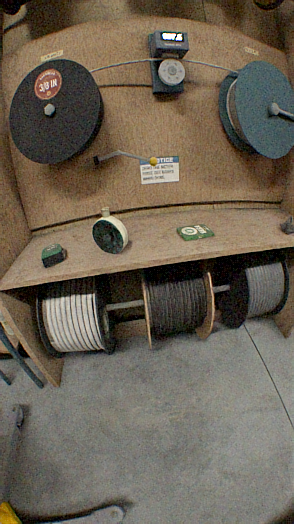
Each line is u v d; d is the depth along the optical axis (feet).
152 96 1.825
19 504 1.099
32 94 1.230
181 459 1.820
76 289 2.278
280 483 1.147
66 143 1.589
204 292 2.328
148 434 2.157
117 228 1.697
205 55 1.507
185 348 3.260
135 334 3.552
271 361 2.689
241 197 2.628
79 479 1.616
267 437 1.743
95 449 1.989
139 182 2.406
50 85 1.227
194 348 3.233
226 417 2.169
